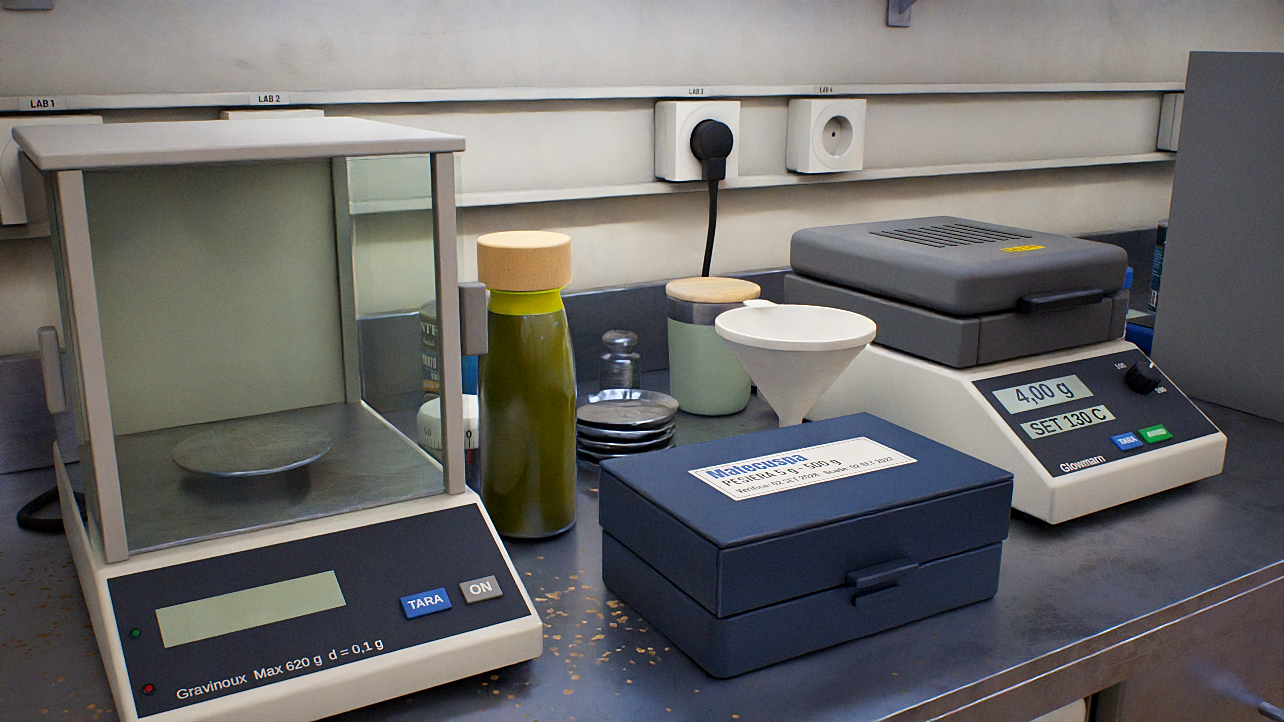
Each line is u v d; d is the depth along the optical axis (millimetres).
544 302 719
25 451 863
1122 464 795
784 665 604
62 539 748
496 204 1006
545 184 1045
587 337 1100
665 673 595
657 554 624
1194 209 1050
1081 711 675
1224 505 821
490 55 1000
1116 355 893
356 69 943
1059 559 732
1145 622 661
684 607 605
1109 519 795
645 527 632
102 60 843
